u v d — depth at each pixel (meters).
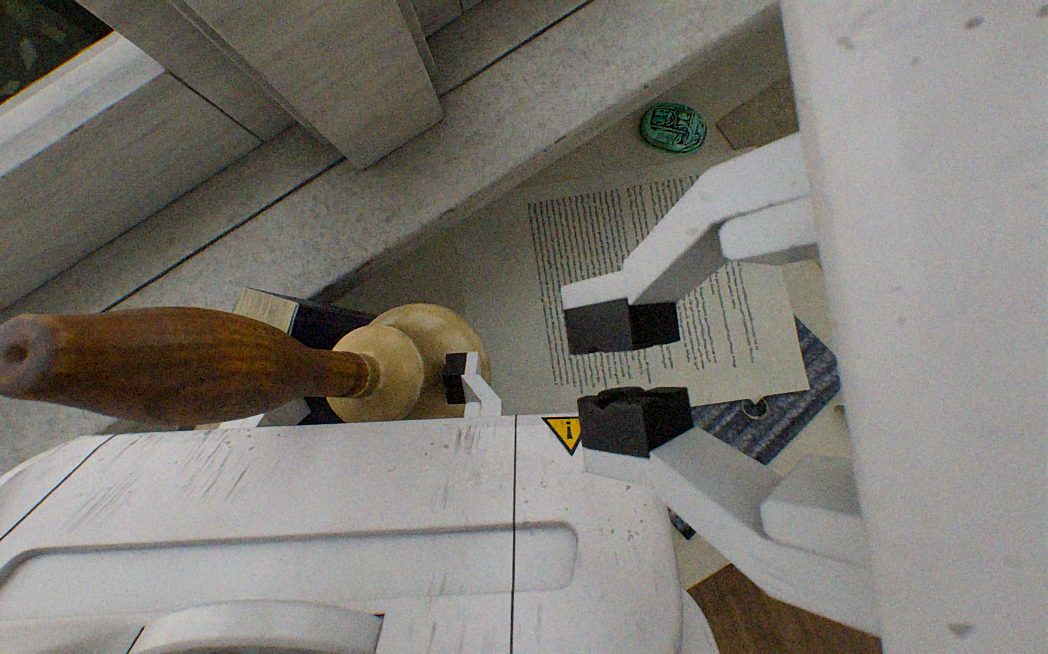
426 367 0.164
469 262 0.352
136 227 0.270
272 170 0.268
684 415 0.077
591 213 0.348
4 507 0.107
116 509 0.107
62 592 0.093
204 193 0.269
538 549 0.099
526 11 0.266
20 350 0.058
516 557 0.097
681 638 0.083
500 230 0.352
